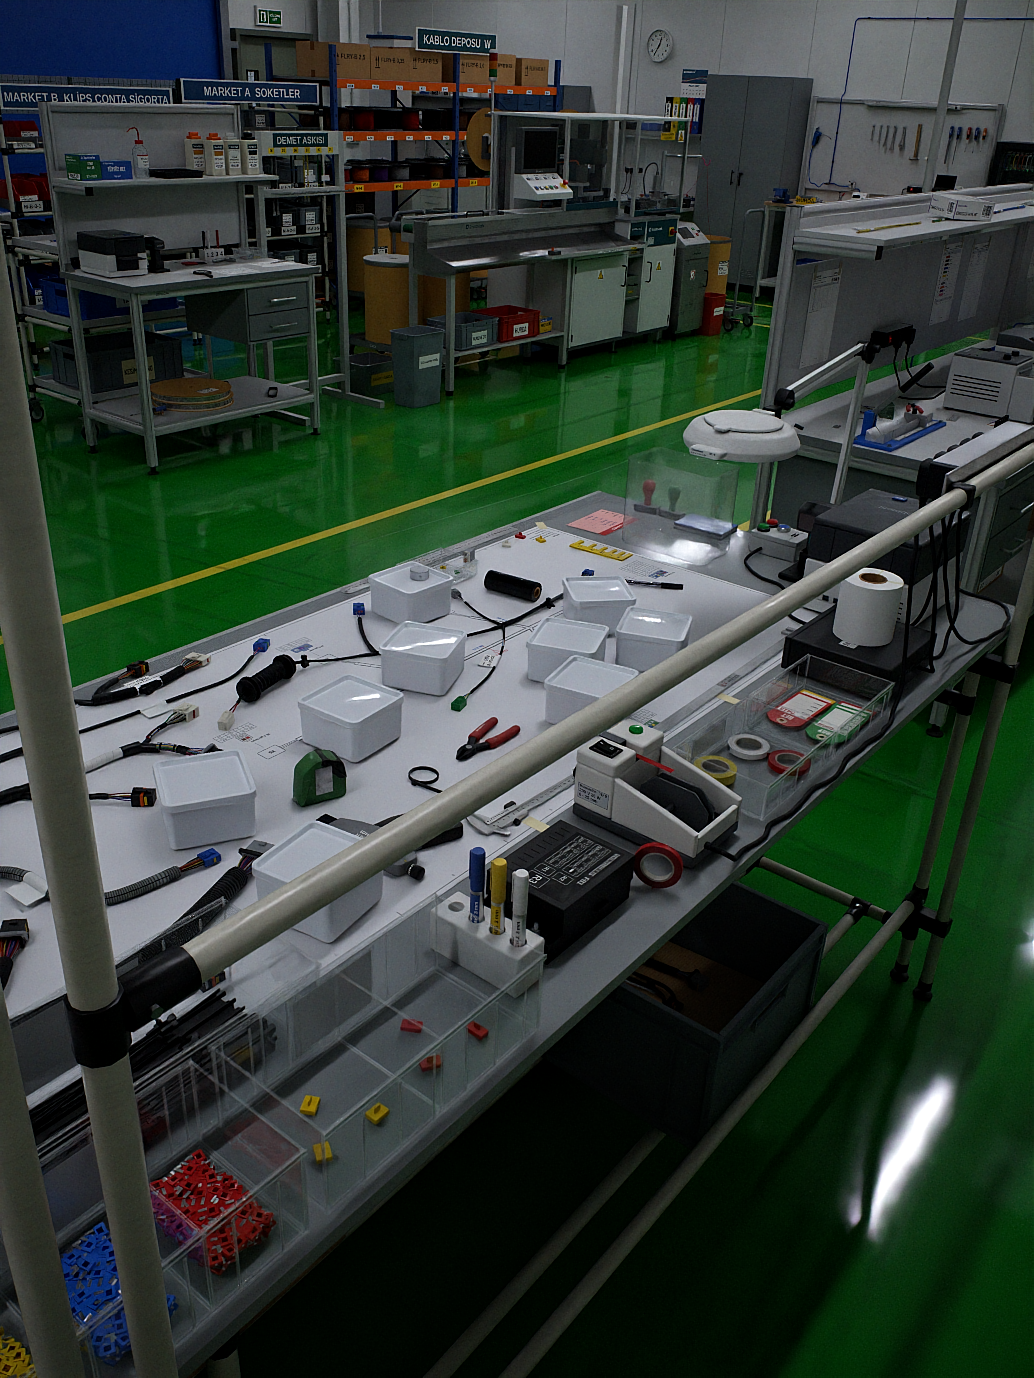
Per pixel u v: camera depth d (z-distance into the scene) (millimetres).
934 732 3731
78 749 603
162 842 1495
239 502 5484
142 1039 1153
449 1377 1687
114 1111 707
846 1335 1914
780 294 3553
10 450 520
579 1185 2154
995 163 9981
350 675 1773
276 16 12996
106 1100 701
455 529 5272
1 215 8562
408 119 9506
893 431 3583
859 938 2819
